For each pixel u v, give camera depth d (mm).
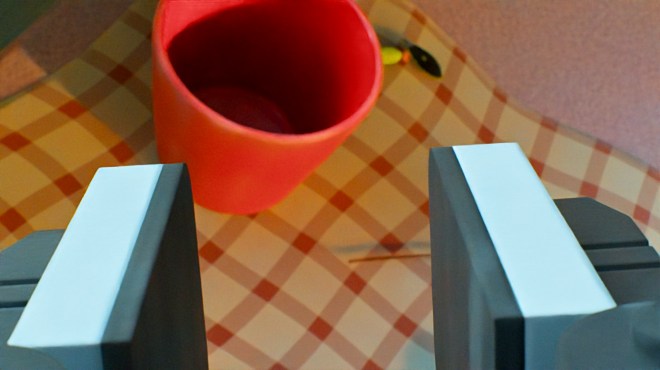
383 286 657
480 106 735
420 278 665
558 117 750
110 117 663
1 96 652
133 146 658
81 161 645
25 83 660
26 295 85
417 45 737
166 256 84
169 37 609
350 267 657
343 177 684
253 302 631
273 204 653
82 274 77
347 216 672
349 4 619
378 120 709
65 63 673
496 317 67
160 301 80
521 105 745
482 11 776
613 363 59
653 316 60
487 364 71
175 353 86
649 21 813
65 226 624
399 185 692
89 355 67
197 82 672
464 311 82
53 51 675
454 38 759
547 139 737
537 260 75
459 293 84
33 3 797
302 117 673
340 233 666
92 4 697
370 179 688
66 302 73
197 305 102
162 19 583
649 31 809
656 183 744
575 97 762
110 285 75
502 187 88
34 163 637
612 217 93
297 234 658
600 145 747
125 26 695
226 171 601
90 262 79
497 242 78
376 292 654
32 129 646
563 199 97
